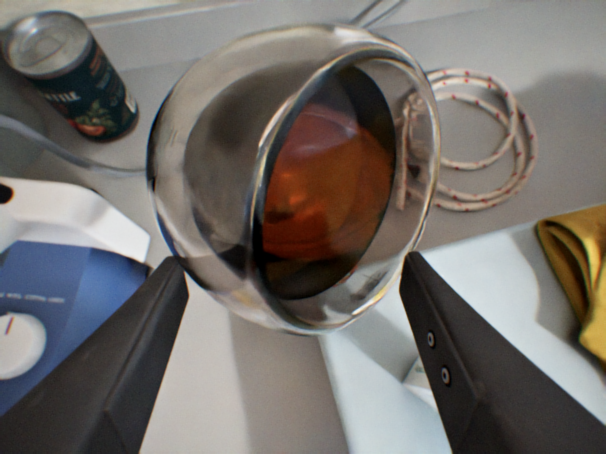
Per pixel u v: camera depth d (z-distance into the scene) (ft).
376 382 0.722
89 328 0.889
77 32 1.010
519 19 1.454
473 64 1.380
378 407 0.707
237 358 1.031
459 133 1.278
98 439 0.227
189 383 1.009
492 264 0.801
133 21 1.199
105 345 0.274
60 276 0.904
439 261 0.804
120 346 0.273
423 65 1.379
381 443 0.687
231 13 1.245
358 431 0.693
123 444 0.254
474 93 1.335
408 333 0.753
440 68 1.374
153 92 1.338
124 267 0.981
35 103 1.322
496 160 1.242
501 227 1.161
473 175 1.223
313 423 0.976
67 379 0.248
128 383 0.260
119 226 0.920
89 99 1.070
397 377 0.725
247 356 1.033
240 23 1.287
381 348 0.743
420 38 1.423
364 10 1.347
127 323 0.295
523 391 0.238
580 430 0.215
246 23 1.292
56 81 0.980
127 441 0.258
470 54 1.396
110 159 1.245
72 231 0.812
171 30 1.256
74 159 1.017
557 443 0.208
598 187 1.208
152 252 1.135
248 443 0.961
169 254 1.133
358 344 0.746
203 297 1.088
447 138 1.272
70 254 0.922
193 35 1.291
